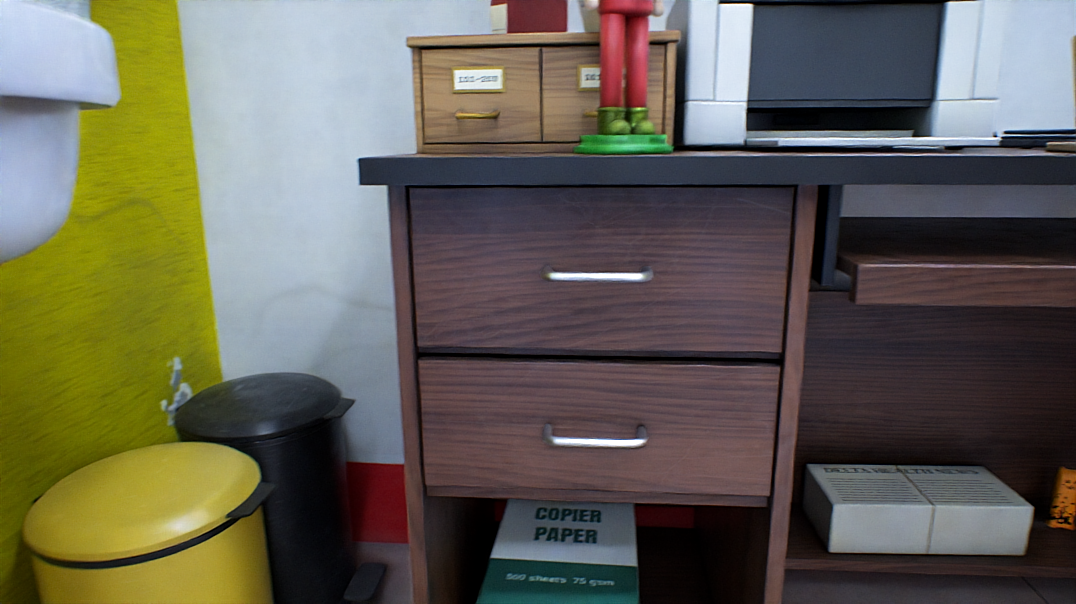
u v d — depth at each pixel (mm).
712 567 1032
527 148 754
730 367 663
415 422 701
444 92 748
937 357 1101
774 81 784
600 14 636
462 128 755
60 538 689
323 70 1108
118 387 977
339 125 1127
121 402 983
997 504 1005
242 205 1173
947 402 1117
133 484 755
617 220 639
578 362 677
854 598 1135
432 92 749
